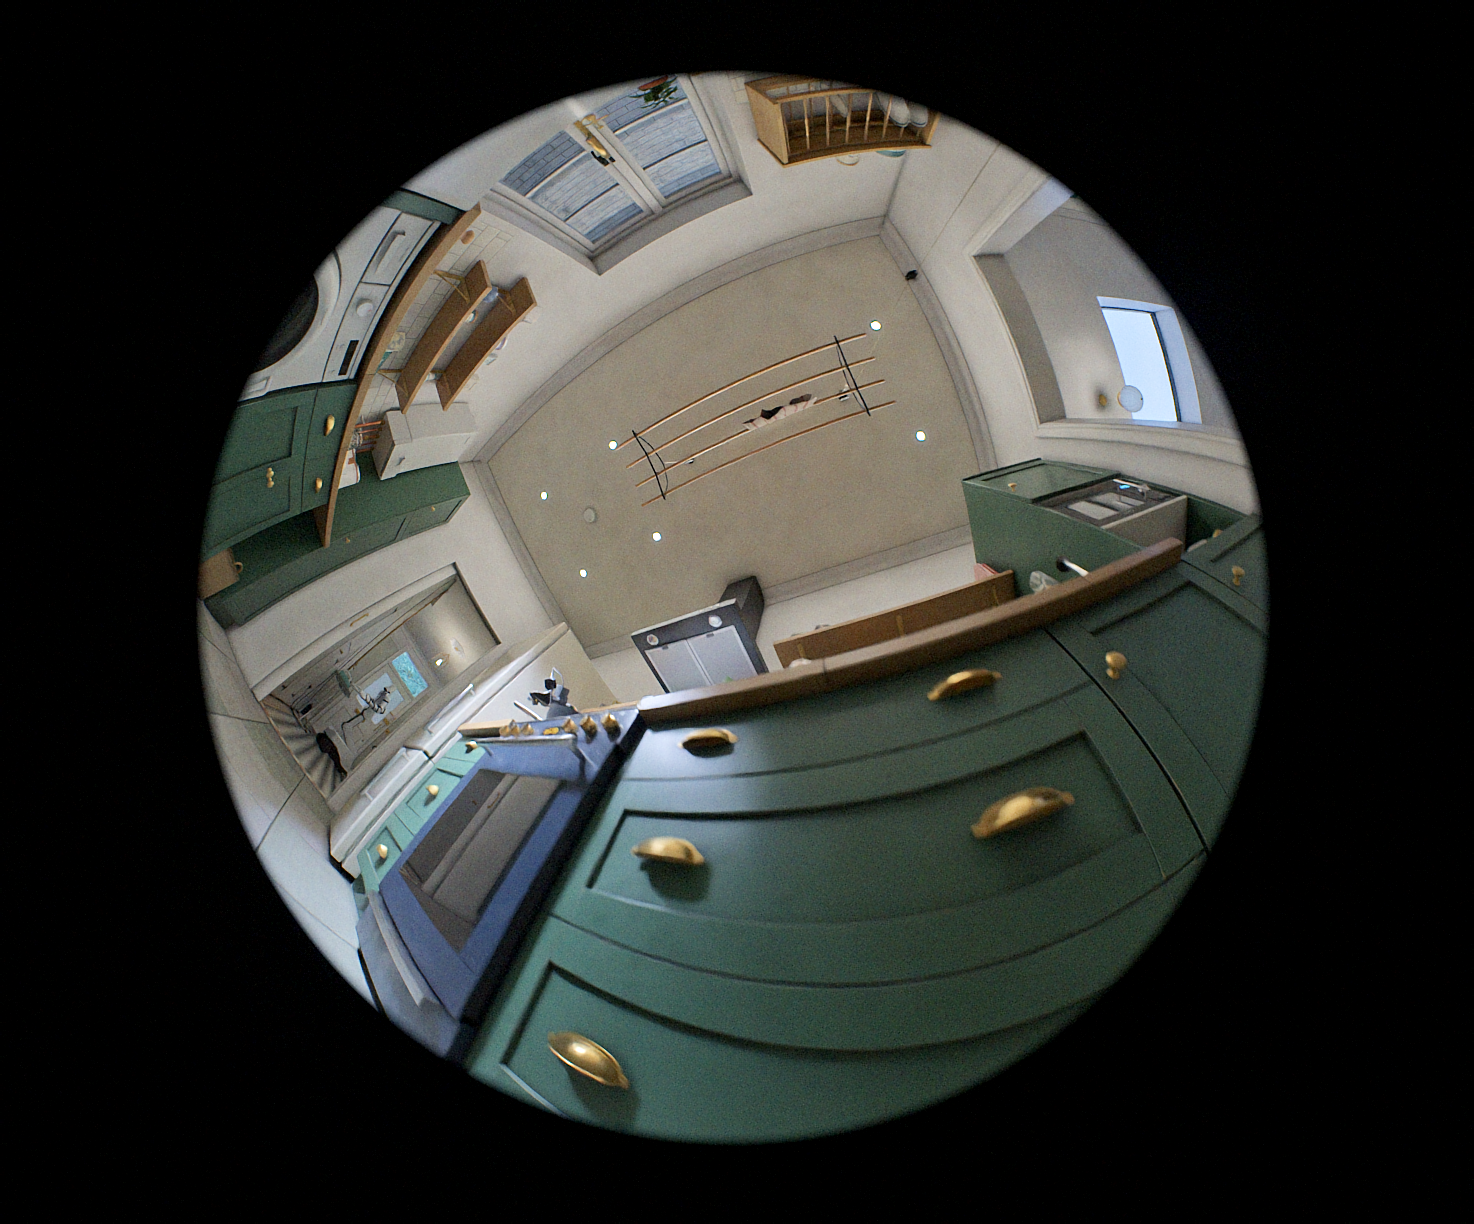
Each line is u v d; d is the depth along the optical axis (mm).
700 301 1669
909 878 222
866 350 1642
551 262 865
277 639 675
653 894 305
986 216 441
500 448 2456
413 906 248
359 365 385
